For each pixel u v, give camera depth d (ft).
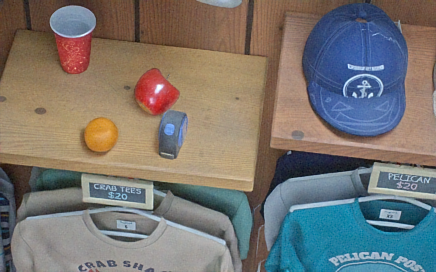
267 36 6.983
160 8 6.903
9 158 6.548
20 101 6.754
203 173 6.476
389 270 7.379
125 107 6.763
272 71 7.203
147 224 7.392
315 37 6.302
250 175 6.479
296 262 7.418
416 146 6.155
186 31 7.023
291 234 7.284
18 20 7.111
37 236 7.484
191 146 6.595
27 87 6.828
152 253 7.445
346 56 6.093
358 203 6.919
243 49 7.087
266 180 8.014
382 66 6.105
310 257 7.379
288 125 6.207
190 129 6.678
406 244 7.128
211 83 6.922
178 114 6.463
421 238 7.061
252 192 8.131
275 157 7.819
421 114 6.306
